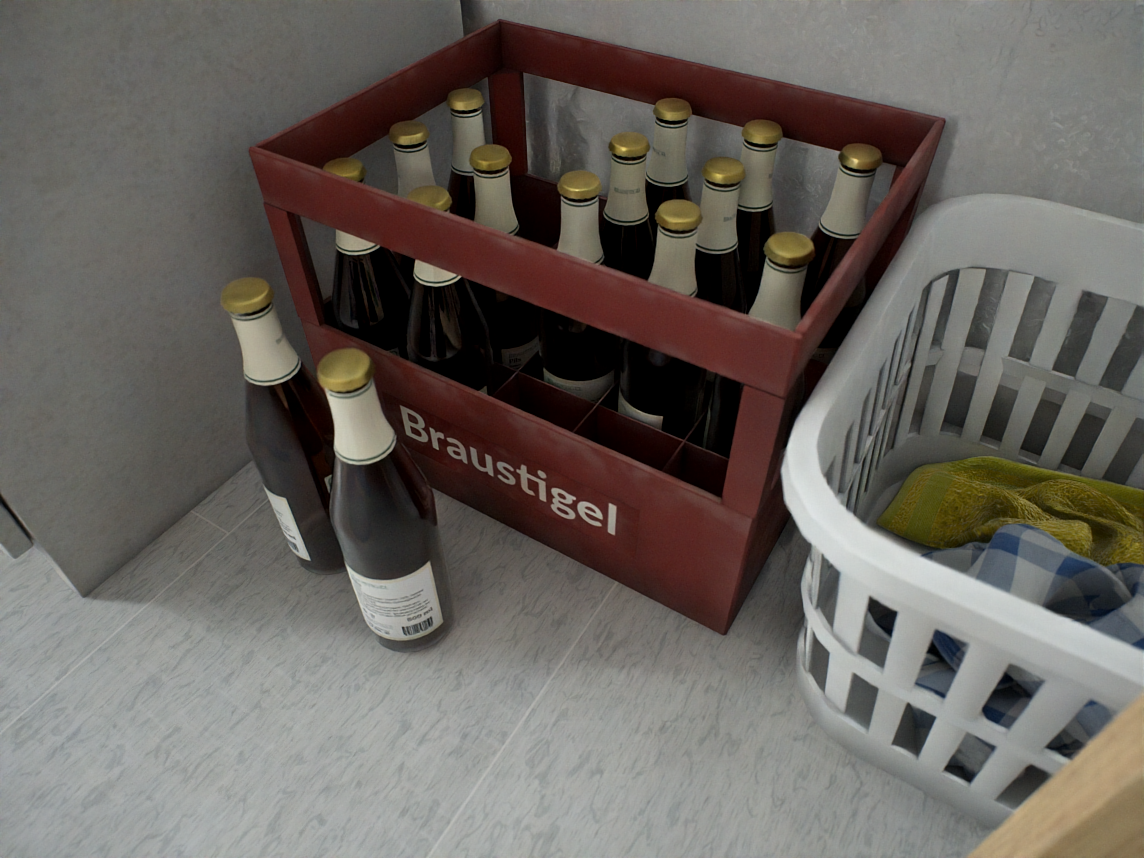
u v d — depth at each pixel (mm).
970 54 585
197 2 532
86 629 615
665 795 528
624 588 640
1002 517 648
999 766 449
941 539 652
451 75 695
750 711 568
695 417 637
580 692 578
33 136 477
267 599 634
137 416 613
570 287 467
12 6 443
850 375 447
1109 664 324
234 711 569
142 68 517
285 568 655
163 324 602
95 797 528
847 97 607
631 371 605
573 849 505
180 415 648
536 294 486
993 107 598
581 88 776
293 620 621
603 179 829
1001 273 671
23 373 525
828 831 512
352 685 583
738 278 625
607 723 562
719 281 616
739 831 512
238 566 656
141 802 525
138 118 527
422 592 552
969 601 344
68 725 562
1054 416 709
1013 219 583
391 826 514
